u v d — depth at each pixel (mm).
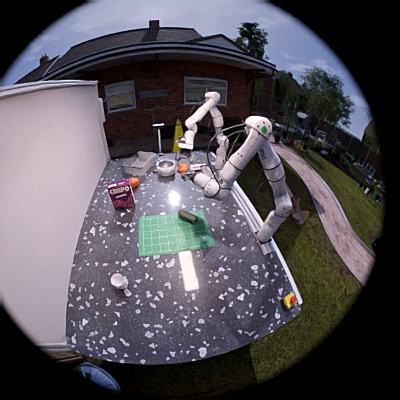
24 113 313
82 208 953
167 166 1423
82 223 917
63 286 495
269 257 693
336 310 535
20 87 217
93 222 933
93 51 4728
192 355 328
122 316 475
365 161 3552
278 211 594
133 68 3162
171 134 4479
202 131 4459
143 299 561
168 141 4347
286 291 501
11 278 191
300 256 1360
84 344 298
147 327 444
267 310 450
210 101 926
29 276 291
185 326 454
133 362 282
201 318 482
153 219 963
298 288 1022
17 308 149
